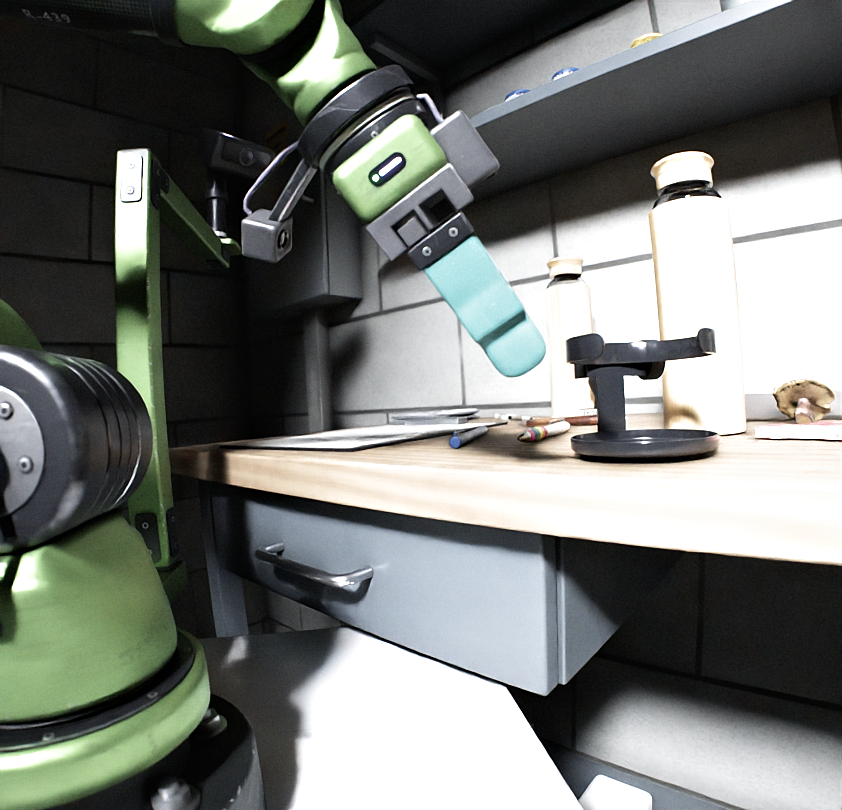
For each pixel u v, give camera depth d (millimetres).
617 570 400
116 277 399
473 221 972
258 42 217
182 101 1412
